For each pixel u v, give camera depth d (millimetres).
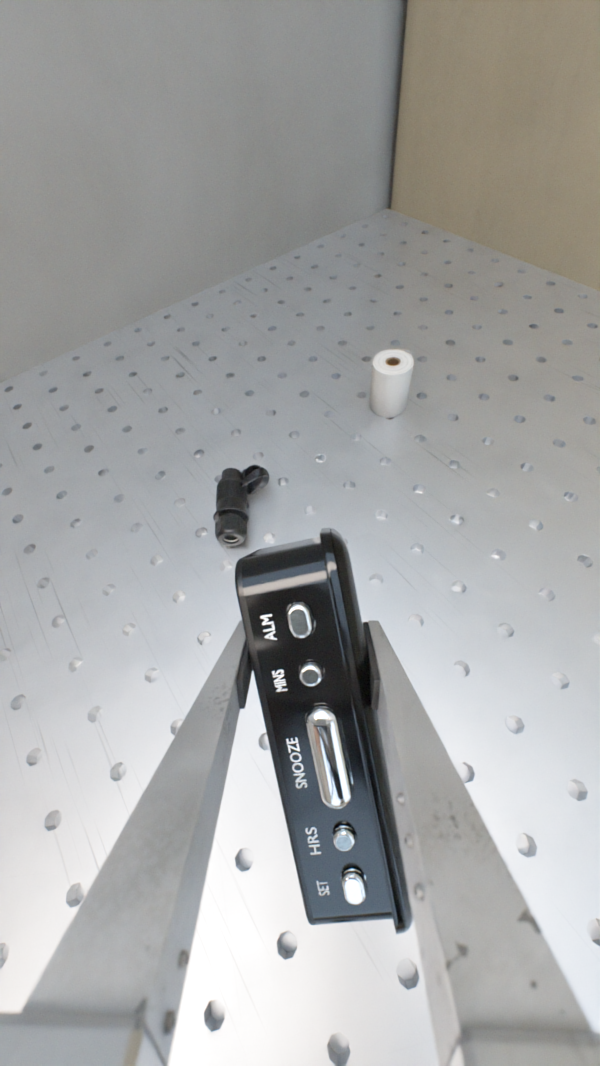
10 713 324
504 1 559
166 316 626
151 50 536
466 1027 58
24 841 277
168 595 366
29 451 488
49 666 342
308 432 459
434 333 534
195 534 399
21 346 671
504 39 581
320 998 224
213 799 99
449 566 355
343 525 388
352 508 398
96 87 529
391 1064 209
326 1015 221
